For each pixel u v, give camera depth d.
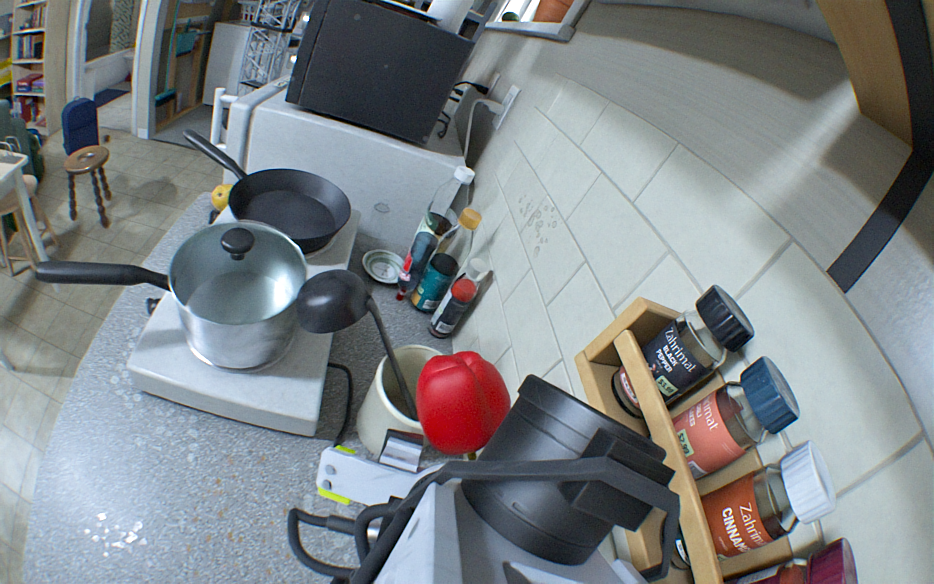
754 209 0.182
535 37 0.673
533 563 0.069
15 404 0.451
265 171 0.540
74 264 0.190
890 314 0.084
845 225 0.118
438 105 0.623
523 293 0.461
